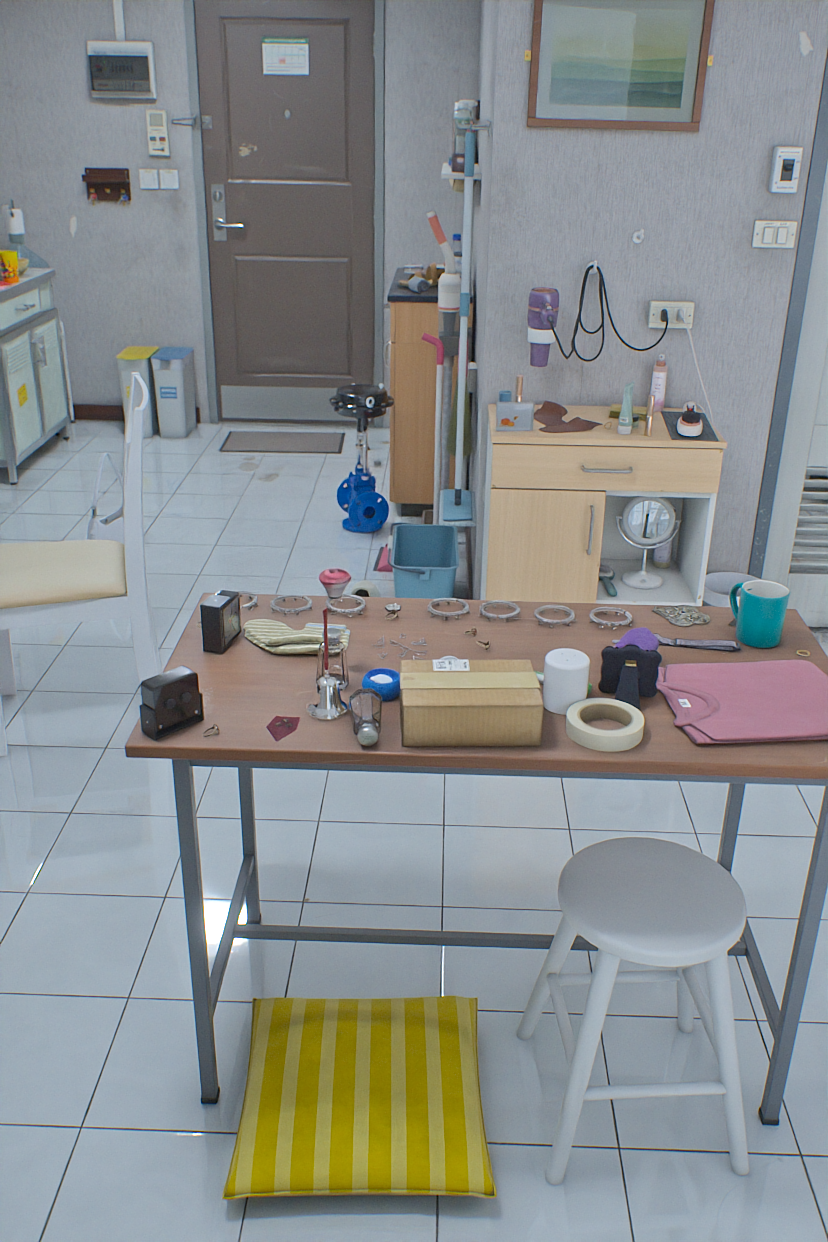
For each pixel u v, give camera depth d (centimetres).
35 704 318.4
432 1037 196.0
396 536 391.7
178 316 573.0
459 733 159.5
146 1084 196.7
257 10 513.7
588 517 309.0
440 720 158.5
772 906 243.2
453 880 249.5
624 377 329.7
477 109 475.2
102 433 573.9
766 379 328.6
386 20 513.5
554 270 317.6
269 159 540.3
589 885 177.9
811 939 174.0
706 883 178.8
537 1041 207.2
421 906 241.3
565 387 331.5
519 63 295.8
